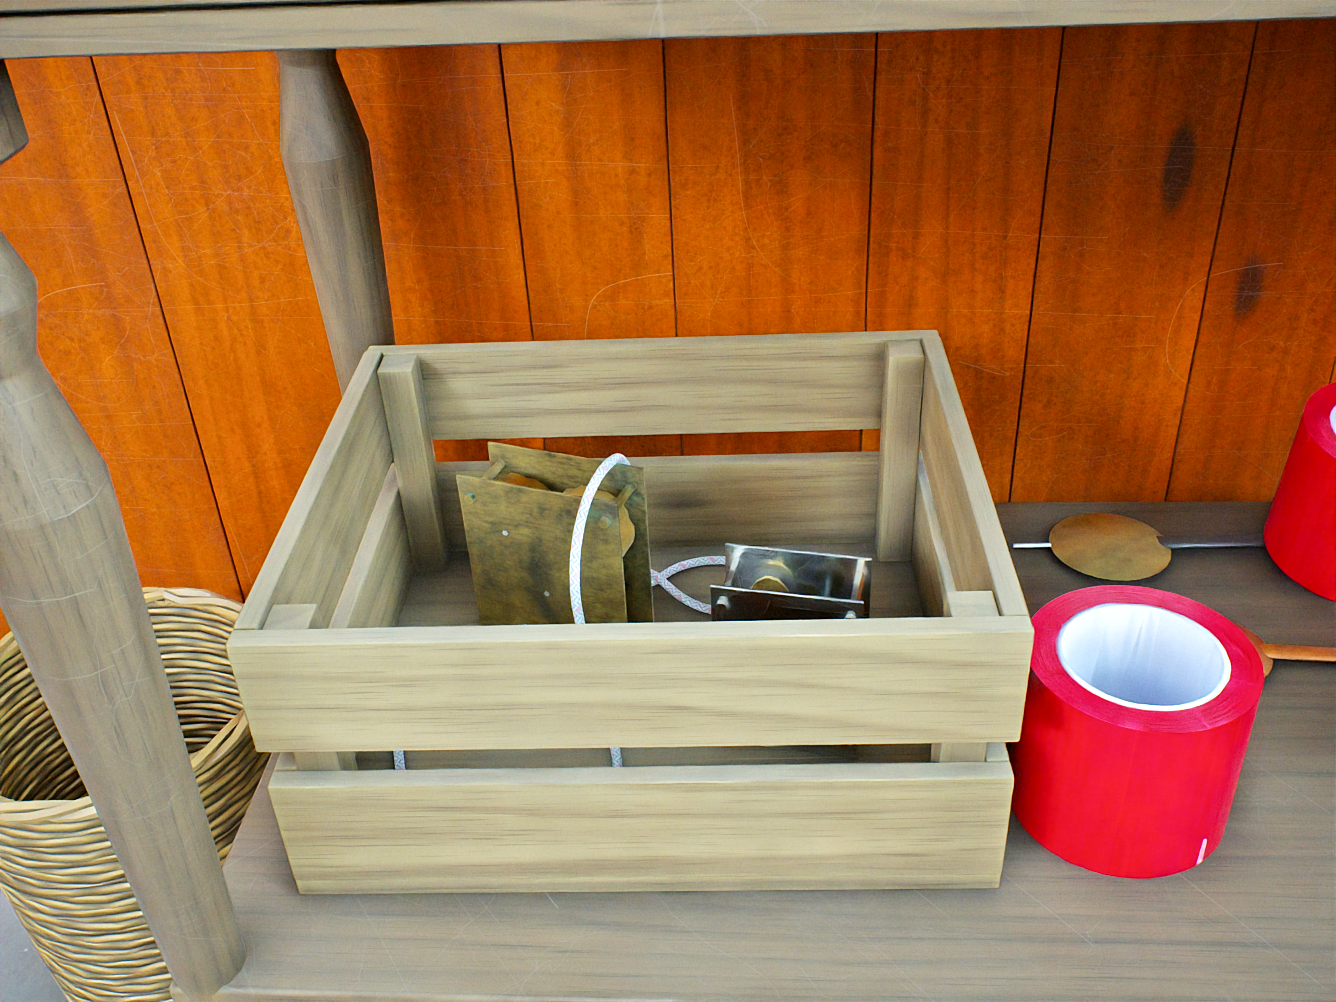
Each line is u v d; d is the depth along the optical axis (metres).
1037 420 0.988
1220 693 0.637
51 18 0.386
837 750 0.734
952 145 0.877
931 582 0.797
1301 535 0.844
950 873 0.663
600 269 0.943
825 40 0.845
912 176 0.890
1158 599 0.699
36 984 1.009
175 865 0.592
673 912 0.668
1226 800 0.663
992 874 0.665
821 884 0.672
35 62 0.885
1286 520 0.856
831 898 0.671
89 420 1.040
